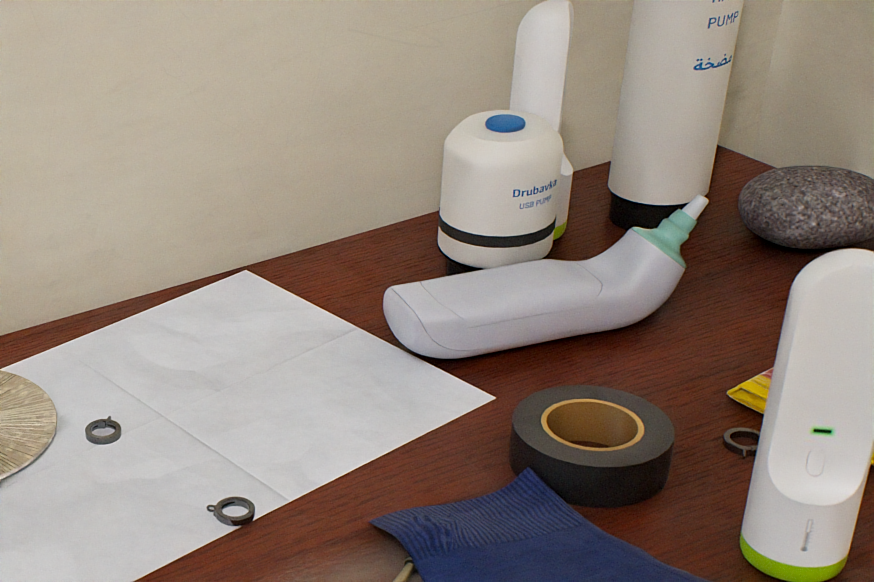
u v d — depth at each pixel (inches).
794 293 19.28
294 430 24.96
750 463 23.37
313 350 27.20
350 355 26.96
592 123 33.87
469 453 24.07
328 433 24.82
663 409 24.81
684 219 26.61
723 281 28.39
